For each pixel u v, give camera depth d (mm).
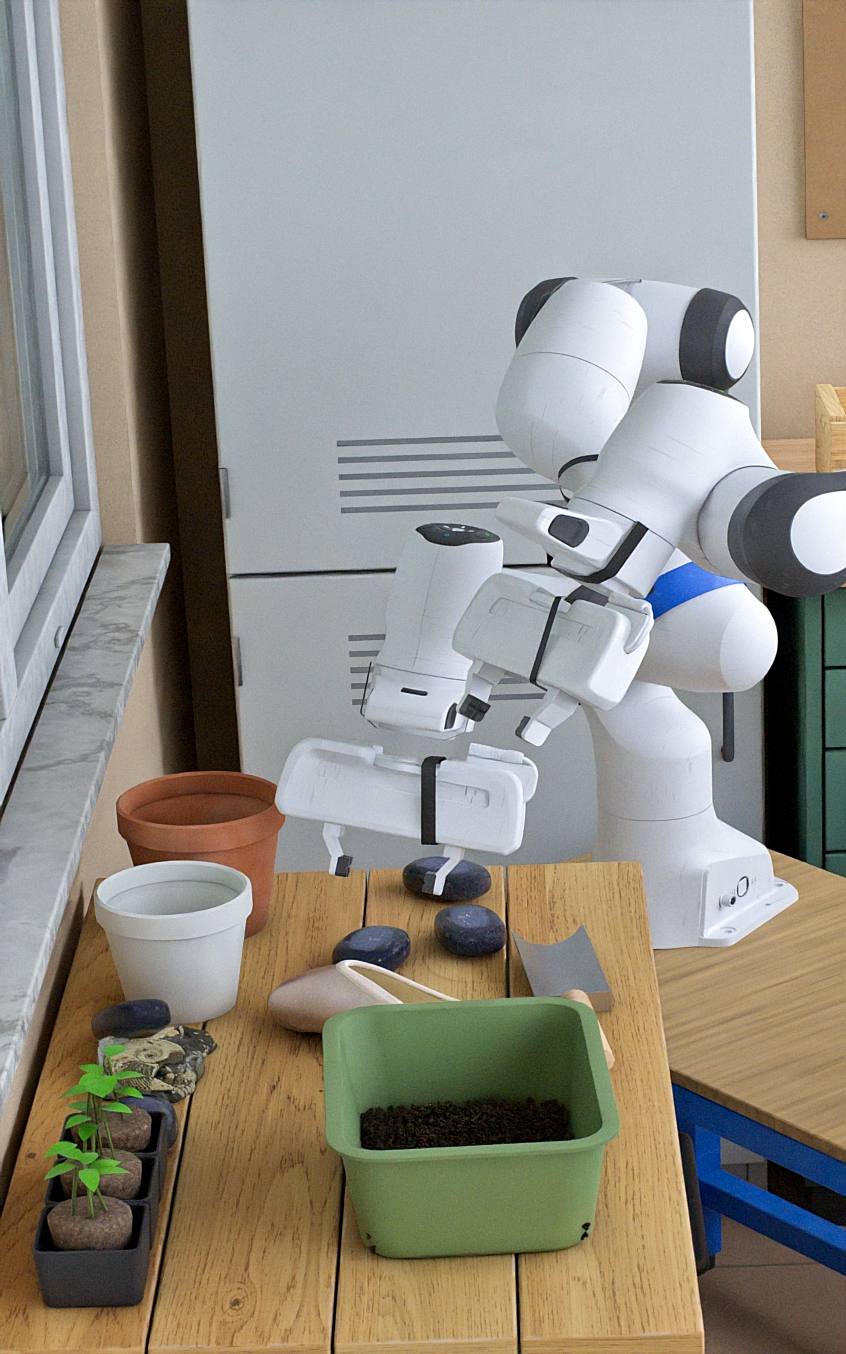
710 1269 3711
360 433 3494
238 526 3533
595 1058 2332
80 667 3106
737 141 3376
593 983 2660
